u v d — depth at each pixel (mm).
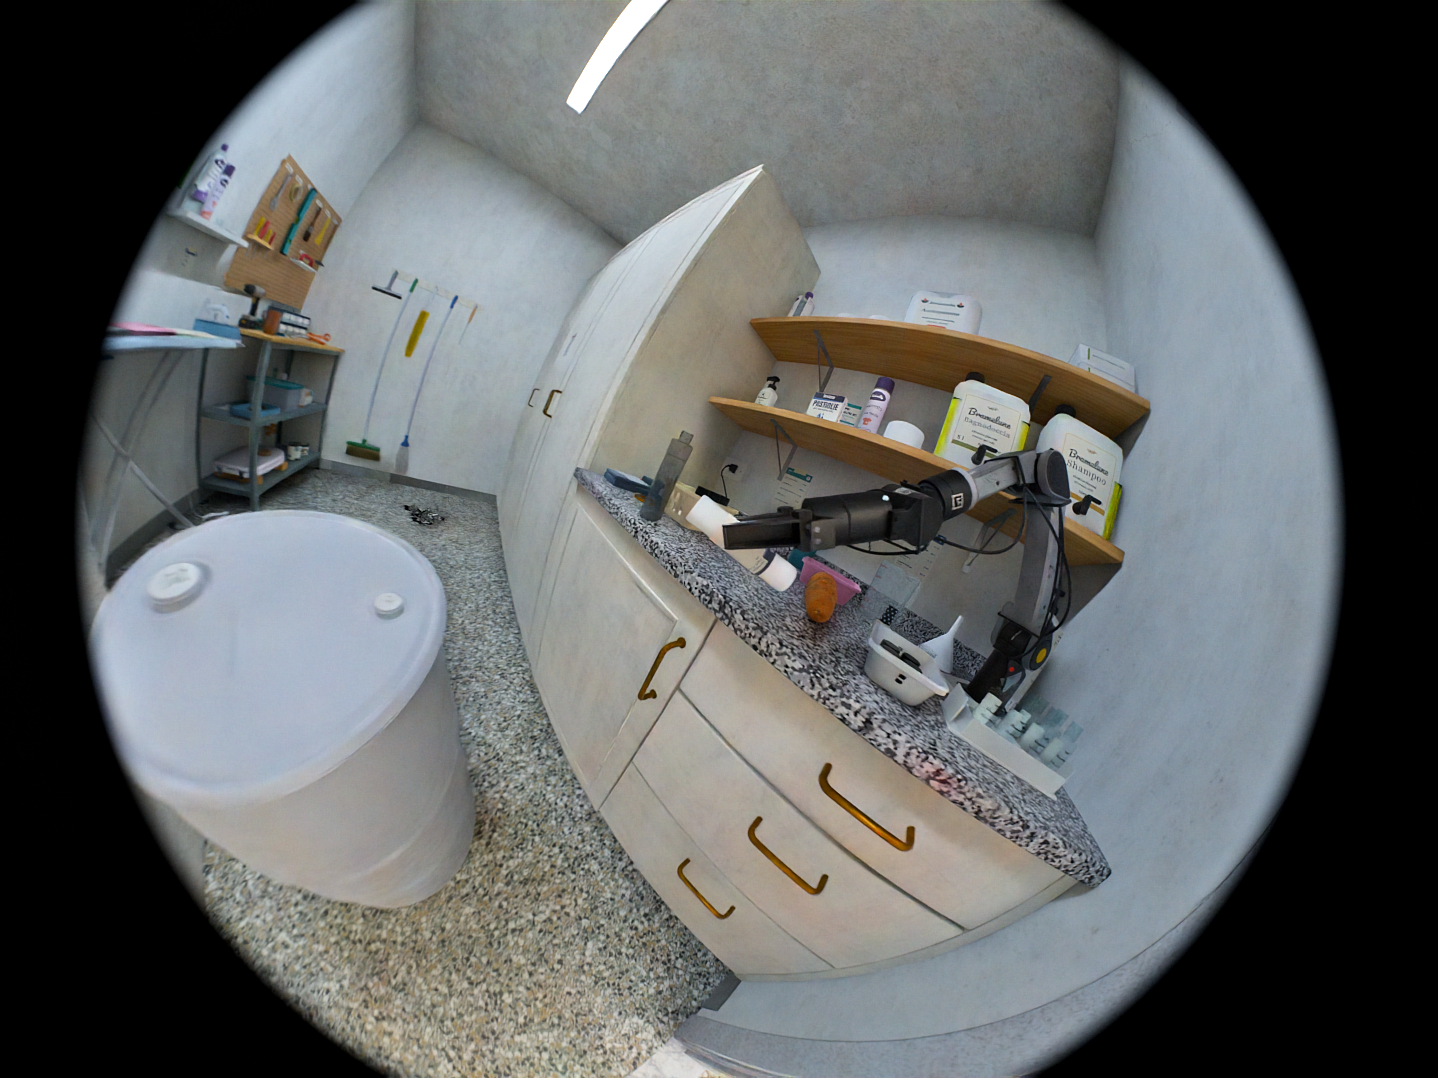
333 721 69
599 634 532
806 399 913
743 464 1017
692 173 813
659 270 697
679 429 869
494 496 2031
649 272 752
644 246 914
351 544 204
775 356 982
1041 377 307
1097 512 217
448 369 1295
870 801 183
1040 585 230
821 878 170
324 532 176
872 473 741
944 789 132
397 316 860
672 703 378
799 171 644
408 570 254
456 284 1037
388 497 1170
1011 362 345
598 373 789
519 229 1076
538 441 1163
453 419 1518
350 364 756
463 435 1630
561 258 1417
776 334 822
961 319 431
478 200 745
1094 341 247
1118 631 141
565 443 854
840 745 222
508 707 701
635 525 456
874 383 753
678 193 984
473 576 1165
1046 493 202
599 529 584
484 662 797
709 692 339
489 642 893
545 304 1565
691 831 308
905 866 129
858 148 415
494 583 1224
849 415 753
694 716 348
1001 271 418
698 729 339
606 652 508
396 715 120
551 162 723
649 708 408
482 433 1738
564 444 860
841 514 249
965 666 482
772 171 691
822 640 323
